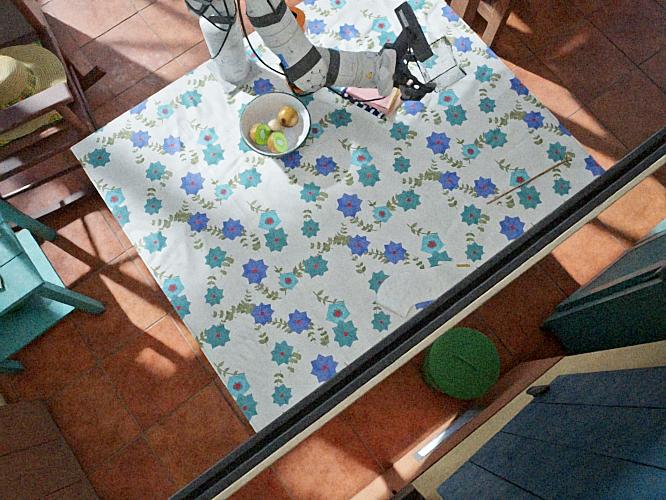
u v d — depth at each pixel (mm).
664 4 2407
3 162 1822
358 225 1318
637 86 2301
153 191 1356
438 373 1726
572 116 2271
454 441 1596
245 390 1222
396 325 1252
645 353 1118
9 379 2047
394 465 1902
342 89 1417
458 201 1327
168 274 1298
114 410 2005
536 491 681
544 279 2092
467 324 2054
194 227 1328
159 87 2360
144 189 1358
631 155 452
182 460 1953
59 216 2214
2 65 1735
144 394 2018
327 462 1938
